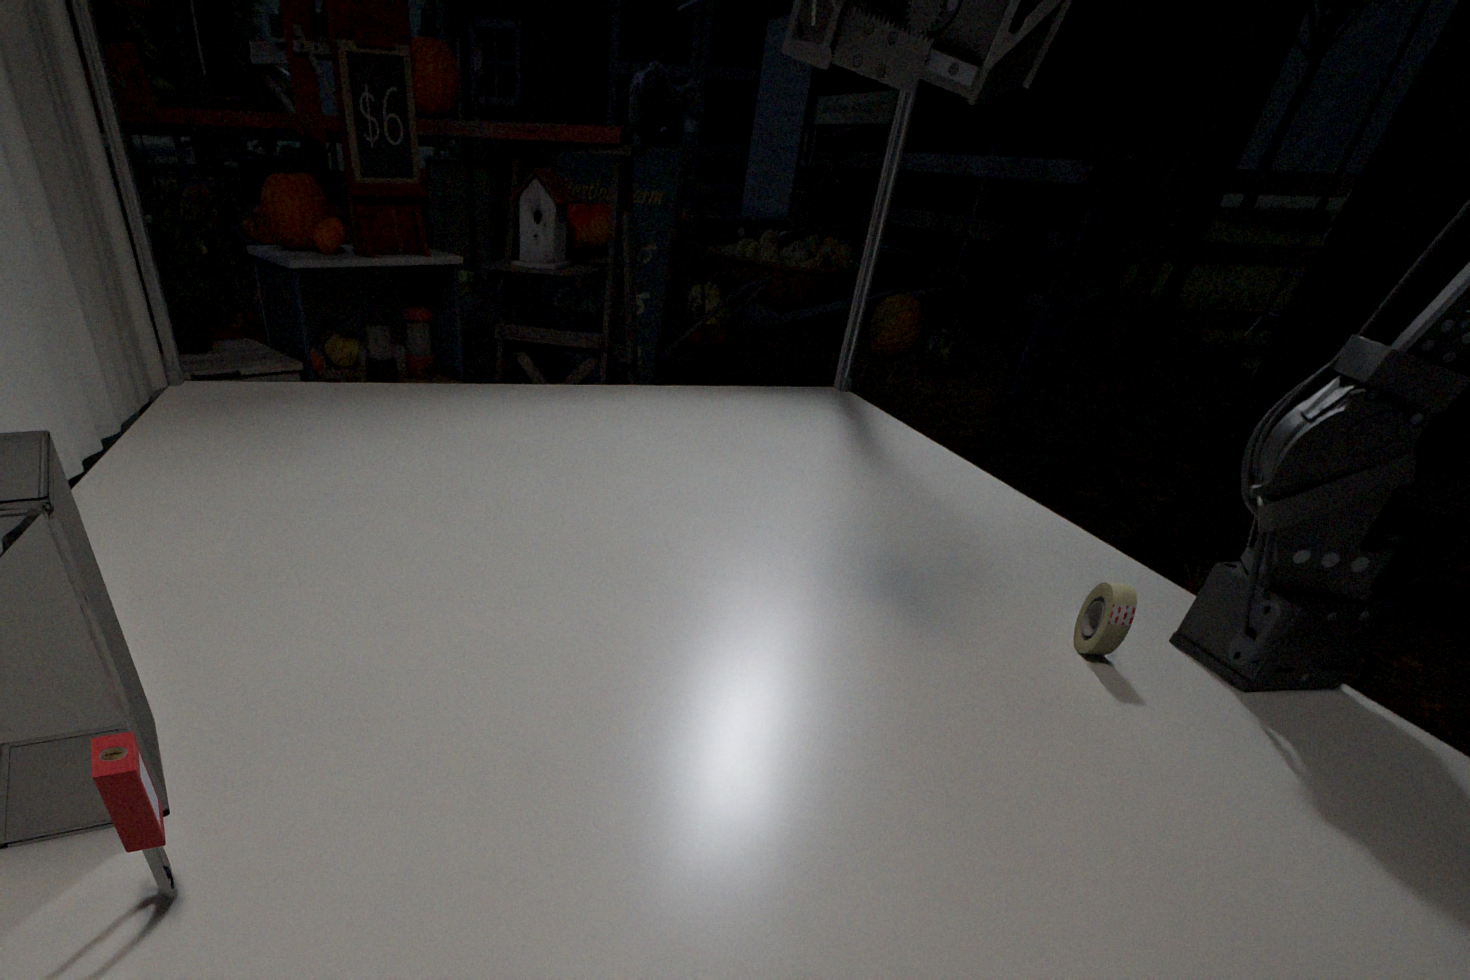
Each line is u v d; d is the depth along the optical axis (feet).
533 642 2.229
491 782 1.740
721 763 1.821
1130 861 1.611
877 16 1.605
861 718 1.985
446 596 2.432
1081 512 11.728
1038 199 26.999
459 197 26.685
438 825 1.626
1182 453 14.277
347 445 3.557
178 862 1.519
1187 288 27.864
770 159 20.610
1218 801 1.772
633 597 2.470
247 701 1.952
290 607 2.341
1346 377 1.863
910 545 2.871
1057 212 26.700
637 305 10.711
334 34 7.497
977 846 1.631
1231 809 1.752
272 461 3.353
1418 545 11.133
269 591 2.417
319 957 1.356
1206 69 9.848
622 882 1.518
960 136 30.982
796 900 1.497
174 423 3.726
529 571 2.592
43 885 1.462
